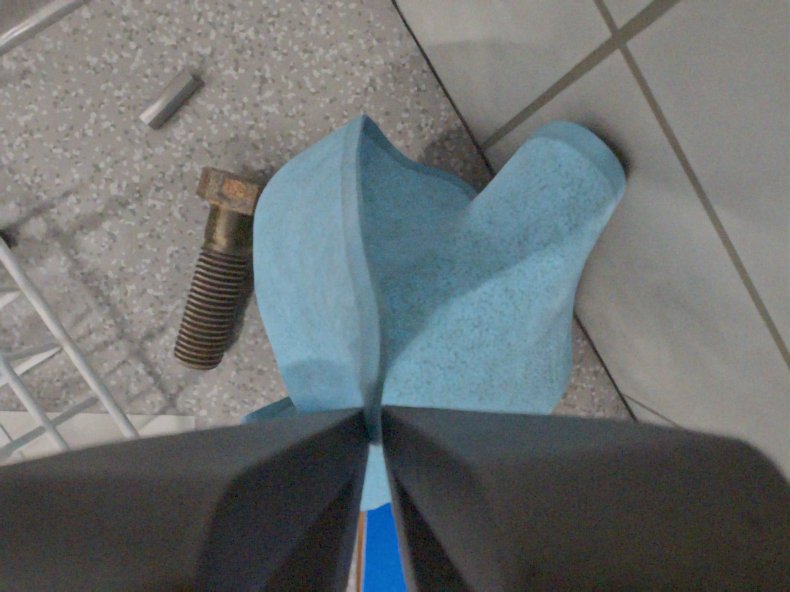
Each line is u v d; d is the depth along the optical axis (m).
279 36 0.266
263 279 0.180
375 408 0.090
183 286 0.275
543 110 0.185
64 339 0.250
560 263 0.145
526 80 0.184
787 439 0.160
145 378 0.278
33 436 0.194
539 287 0.146
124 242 0.271
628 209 0.169
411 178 0.262
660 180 0.144
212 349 0.257
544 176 0.145
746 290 0.137
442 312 0.144
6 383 0.274
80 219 0.268
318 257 0.127
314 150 0.197
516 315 0.147
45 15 0.255
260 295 0.184
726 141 0.114
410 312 0.144
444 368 0.146
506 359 0.154
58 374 0.275
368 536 0.161
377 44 0.269
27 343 0.273
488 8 0.179
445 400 0.149
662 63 0.118
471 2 0.188
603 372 0.292
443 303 0.143
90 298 0.272
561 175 0.144
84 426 0.278
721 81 0.106
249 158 0.271
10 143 0.263
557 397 0.184
